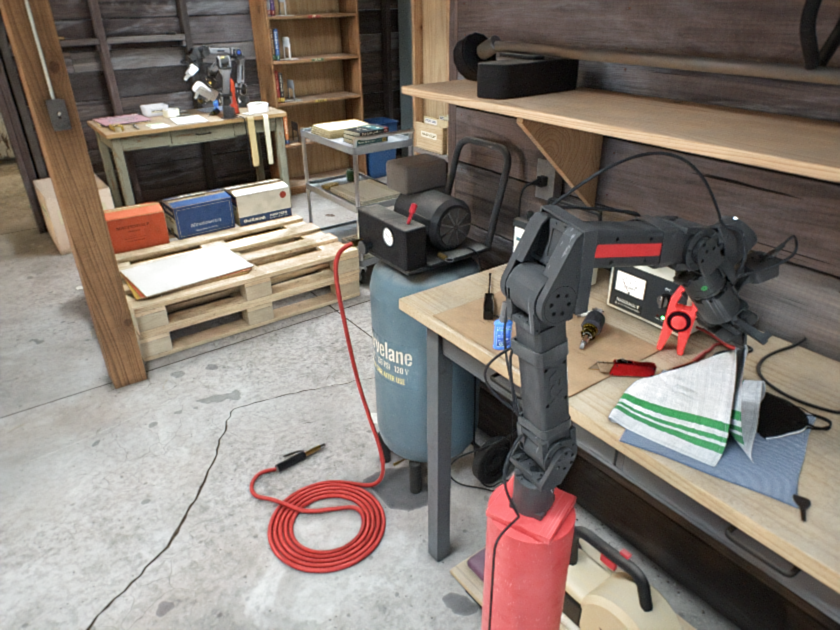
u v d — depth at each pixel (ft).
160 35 15.199
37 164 14.633
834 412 3.679
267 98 16.783
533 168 6.115
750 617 5.535
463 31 6.376
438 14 16.816
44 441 8.168
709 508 3.151
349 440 8.107
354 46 17.358
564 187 5.860
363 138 10.787
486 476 7.246
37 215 15.024
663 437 3.501
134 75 15.413
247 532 6.754
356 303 11.628
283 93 16.561
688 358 4.254
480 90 4.767
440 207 5.939
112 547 6.596
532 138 4.885
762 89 4.198
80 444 8.104
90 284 8.453
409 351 6.324
